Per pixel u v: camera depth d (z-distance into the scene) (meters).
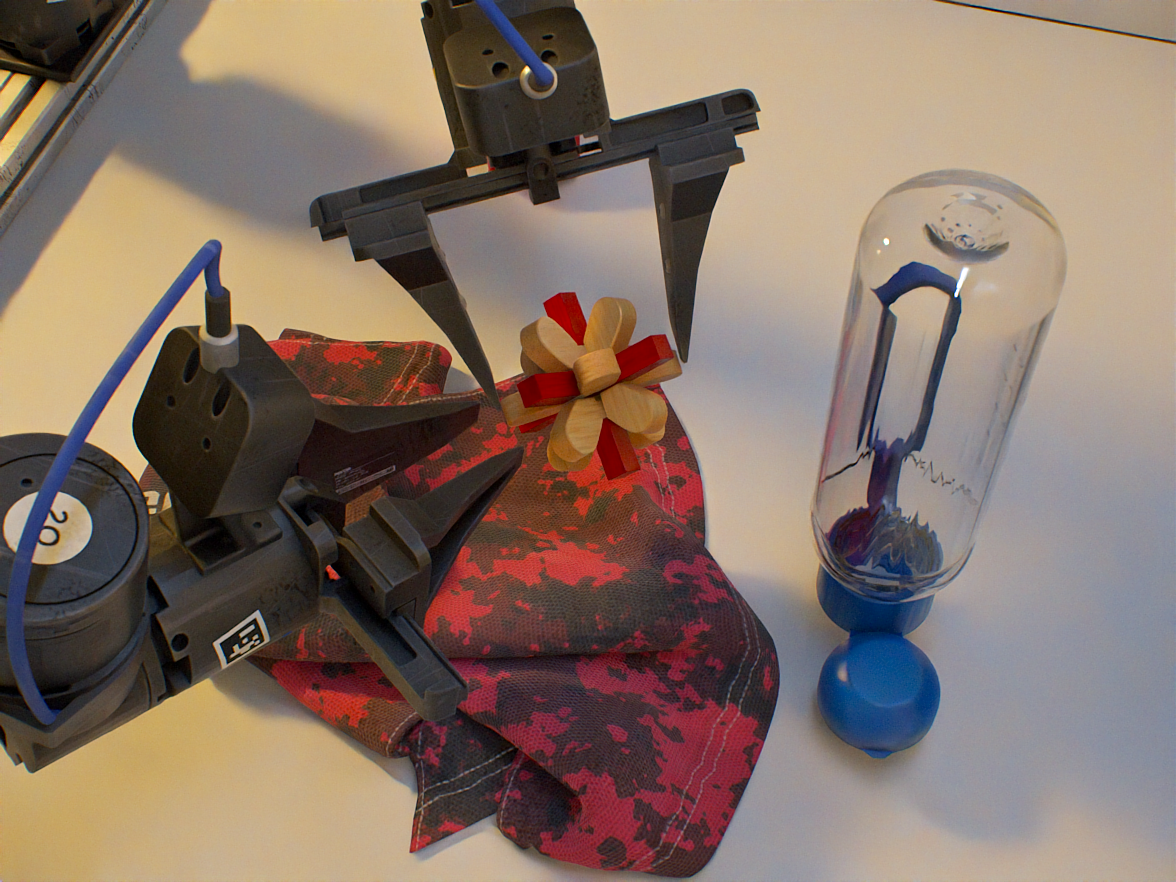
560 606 0.649
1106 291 0.792
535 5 0.577
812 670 0.669
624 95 0.878
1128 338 0.774
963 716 0.656
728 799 0.628
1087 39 0.904
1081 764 0.643
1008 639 0.677
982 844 0.623
